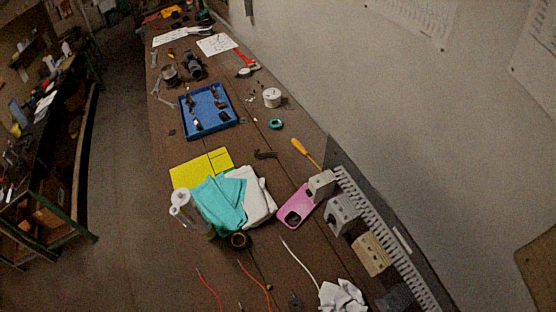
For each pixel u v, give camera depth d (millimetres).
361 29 526
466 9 250
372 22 479
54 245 1280
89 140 2225
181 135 962
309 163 849
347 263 639
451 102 381
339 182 577
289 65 1008
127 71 3058
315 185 598
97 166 1988
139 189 1815
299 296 593
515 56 204
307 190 634
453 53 326
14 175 900
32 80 1566
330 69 742
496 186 329
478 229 397
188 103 1050
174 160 886
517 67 209
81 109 2144
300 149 866
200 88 1102
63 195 1444
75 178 1646
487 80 281
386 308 432
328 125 919
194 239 701
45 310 1066
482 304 393
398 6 384
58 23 2939
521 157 257
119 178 1890
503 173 306
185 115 1030
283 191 789
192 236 707
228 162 864
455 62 332
